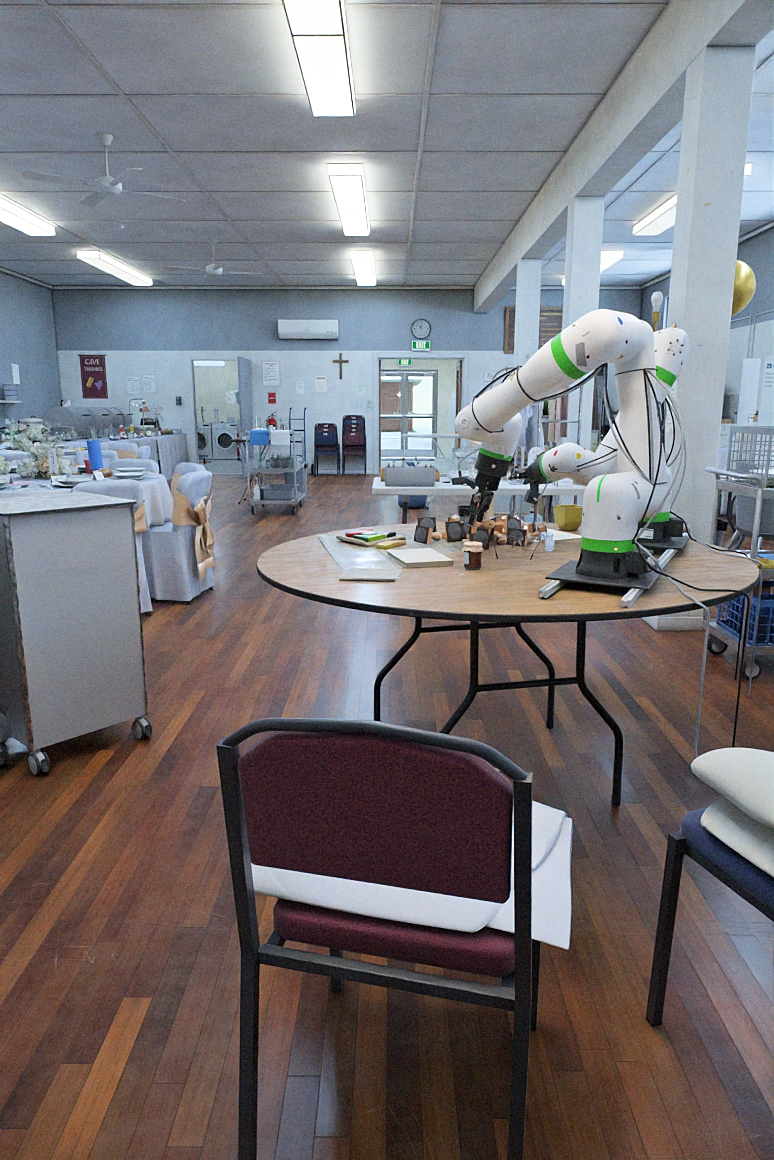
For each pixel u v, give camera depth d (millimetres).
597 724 2941
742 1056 1434
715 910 1851
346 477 13452
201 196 7799
